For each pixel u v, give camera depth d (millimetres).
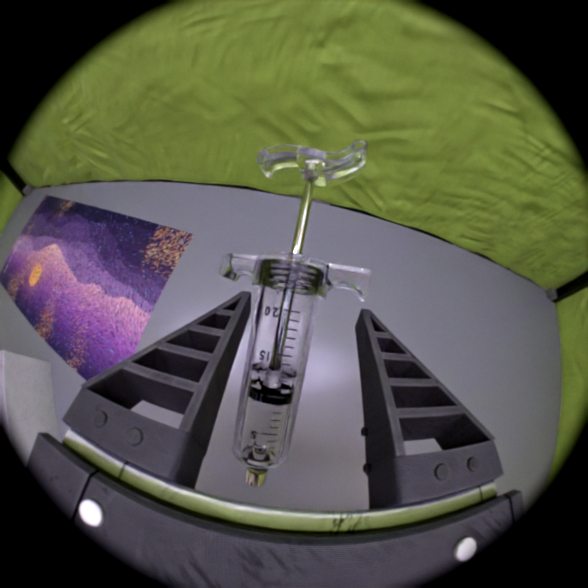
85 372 242
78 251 309
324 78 185
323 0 90
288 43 145
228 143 296
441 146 222
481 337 321
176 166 344
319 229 361
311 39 138
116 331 272
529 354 318
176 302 298
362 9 93
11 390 127
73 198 355
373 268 345
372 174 308
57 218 332
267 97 216
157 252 322
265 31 132
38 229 318
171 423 241
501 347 318
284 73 182
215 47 150
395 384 61
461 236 362
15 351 218
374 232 371
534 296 376
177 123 256
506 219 278
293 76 185
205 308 300
